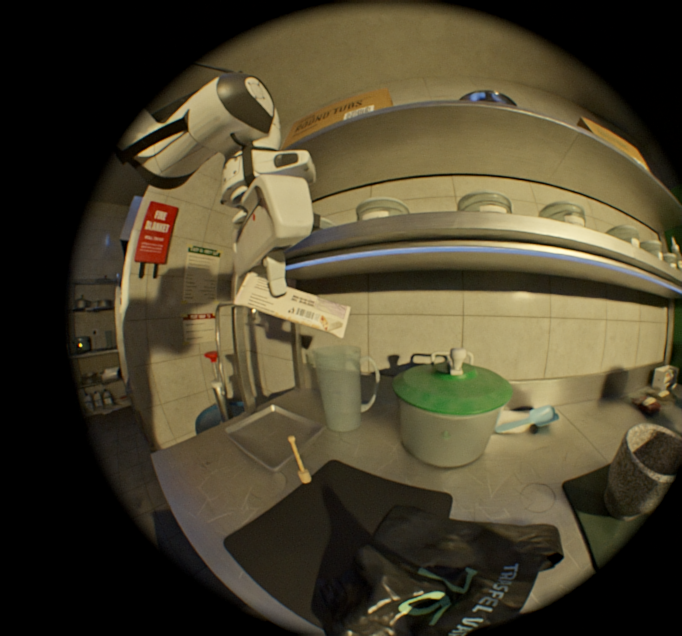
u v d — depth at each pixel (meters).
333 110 0.289
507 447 0.300
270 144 0.125
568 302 0.402
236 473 0.188
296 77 0.307
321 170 0.443
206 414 0.450
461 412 0.241
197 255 0.552
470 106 0.184
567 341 0.409
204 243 0.578
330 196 0.618
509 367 0.476
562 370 0.416
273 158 0.126
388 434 0.407
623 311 0.304
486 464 0.265
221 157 0.462
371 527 0.150
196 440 0.214
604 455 0.129
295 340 0.628
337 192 0.608
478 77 0.313
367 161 0.425
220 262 0.702
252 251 0.159
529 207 0.415
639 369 0.244
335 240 0.280
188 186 0.361
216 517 0.075
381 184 0.555
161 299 0.384
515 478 0.205
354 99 0.269
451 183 0.486
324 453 0.319
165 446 0.266
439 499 0.200
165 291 0.403
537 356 0.446
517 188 0.419
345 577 0.056
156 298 0.356
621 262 0.151
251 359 0.811
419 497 0.210
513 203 0.432
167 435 0.304
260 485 0.186
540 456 0.235
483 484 0.215
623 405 0.222
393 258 0.395
